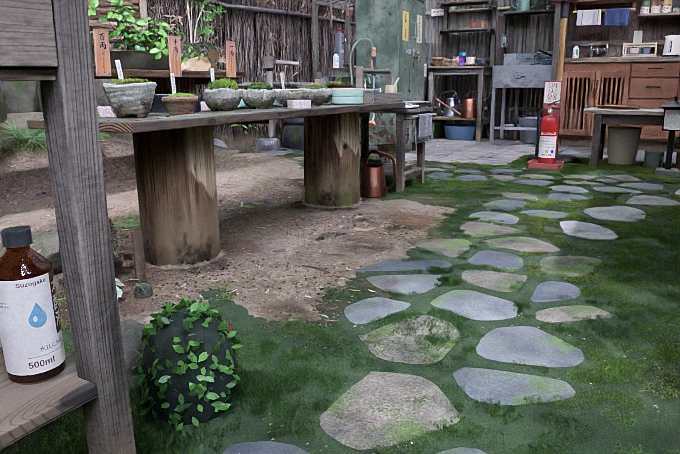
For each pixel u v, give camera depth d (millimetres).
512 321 1423
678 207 2727
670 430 960
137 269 1700
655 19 5271
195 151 1808
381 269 1833
